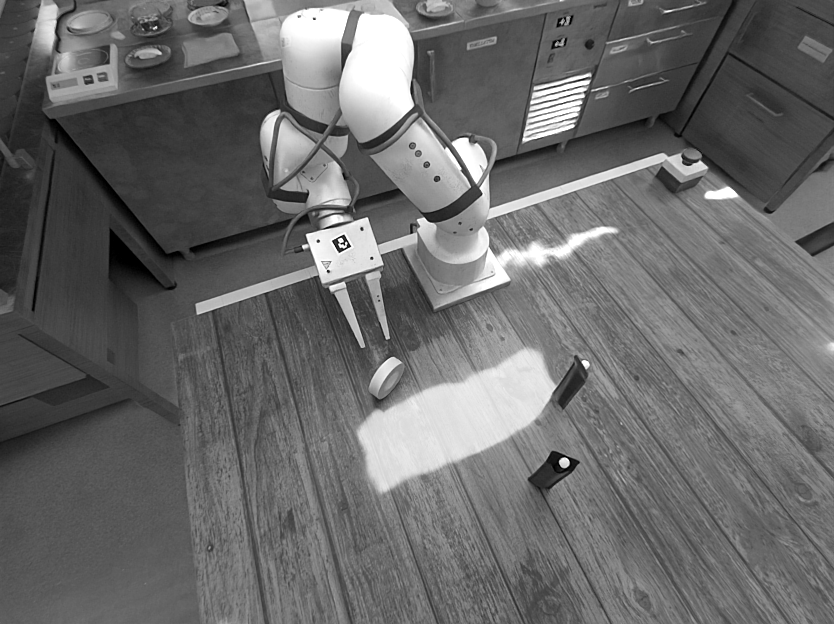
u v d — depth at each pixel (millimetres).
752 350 762
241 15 1575
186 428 700
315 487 646
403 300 833
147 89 1321
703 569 581
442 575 582
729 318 799
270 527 617
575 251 895
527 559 590
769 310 807
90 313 1192
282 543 606
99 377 1188
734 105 2113
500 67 1766
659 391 722
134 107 1373
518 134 2104
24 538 1386
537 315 809
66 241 1196
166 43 1466
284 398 726
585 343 775
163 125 1449
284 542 606
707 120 2270
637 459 661
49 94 1267
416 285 853
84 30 1530
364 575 583
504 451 671
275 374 751
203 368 759
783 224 2093
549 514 621
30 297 990
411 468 659
